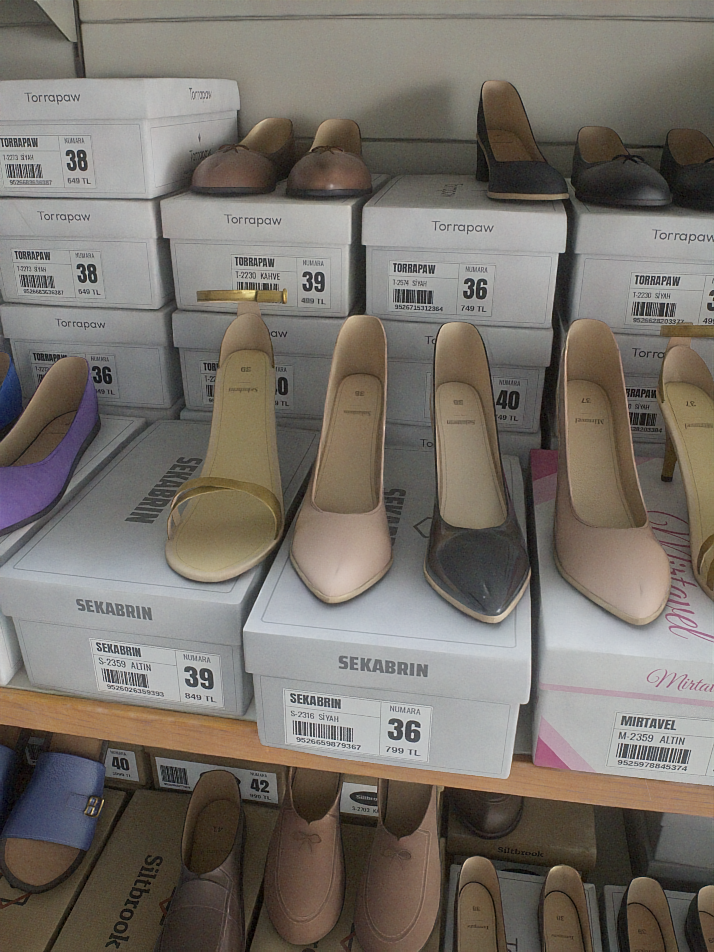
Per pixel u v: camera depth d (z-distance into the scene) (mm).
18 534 612
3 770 989
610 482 619
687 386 669
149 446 762
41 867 949
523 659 485
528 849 1044
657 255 694
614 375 658
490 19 907
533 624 623
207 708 586
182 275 780
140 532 616
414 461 735
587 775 540
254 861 999
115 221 763
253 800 1093
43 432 765
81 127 734
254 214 738
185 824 964
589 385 679
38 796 947
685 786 531
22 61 1012
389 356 778
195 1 949
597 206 730
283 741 551
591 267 712
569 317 748
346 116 979
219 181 751
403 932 860
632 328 729
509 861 1066
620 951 902
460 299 744
